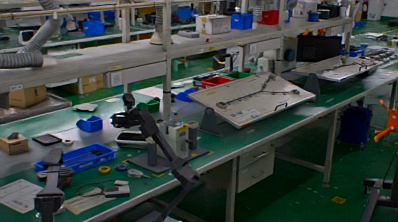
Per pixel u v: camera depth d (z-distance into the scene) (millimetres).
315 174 4547
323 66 4522
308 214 3845
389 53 5962
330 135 4146
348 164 4785
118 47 3291
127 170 2655
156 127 2038
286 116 3609
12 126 3253
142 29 7343
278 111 3429
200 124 3391
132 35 7089
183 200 4005
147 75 3105
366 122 5061
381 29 13664
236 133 3243
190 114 3596
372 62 4751
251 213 3835
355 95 4202
